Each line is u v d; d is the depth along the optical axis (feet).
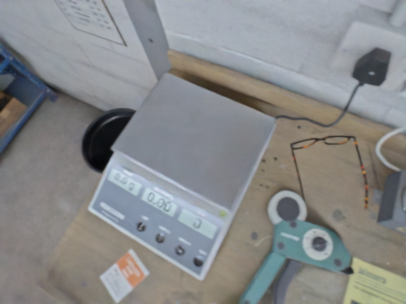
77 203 4.883
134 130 1.756
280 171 1.937
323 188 1.865
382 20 1.195
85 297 1.663
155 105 1.827
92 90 4.726
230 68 2.229
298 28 1.551
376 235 1.711
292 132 2.060
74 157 5.281
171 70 2.385
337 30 1.439
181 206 1.633
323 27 1.465
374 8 1.230
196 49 2.213
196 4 1.759
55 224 4.741
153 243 1.639
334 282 1.615
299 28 1.548
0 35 4.405
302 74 1.894
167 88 1.880
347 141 2.001
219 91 2.259
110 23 2.427
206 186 1.570
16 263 4.487
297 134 2.051
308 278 1.635
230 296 1.622
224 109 1.780
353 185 1.860
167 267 1.714
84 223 1.864
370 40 1.235
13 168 5.261
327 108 1.910
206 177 1.593
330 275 1.633
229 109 1.778
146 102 1.842
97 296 1.663
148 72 3.018
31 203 4.932
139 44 2.566
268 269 1.575
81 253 1.779
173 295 1.643
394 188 1.685
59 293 1.679
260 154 1.724
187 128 1.738
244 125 1.721
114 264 1.730
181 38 2.174
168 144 1.698
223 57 2.141
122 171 1.749
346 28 1.402
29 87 5.620
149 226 1.659
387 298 1.552
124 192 1.726
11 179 5.163
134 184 1.717
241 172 1.592
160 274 1.699
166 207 1.651
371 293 1.571
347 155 1.955
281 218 1.679
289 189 1.878
